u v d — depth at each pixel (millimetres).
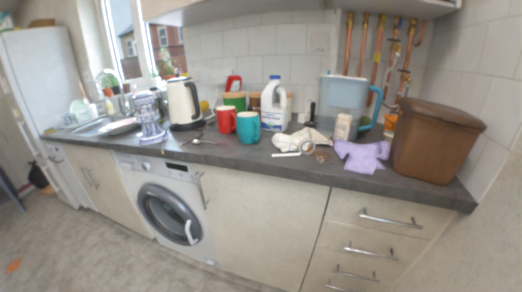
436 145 349
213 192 710
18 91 939
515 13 158
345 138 571
